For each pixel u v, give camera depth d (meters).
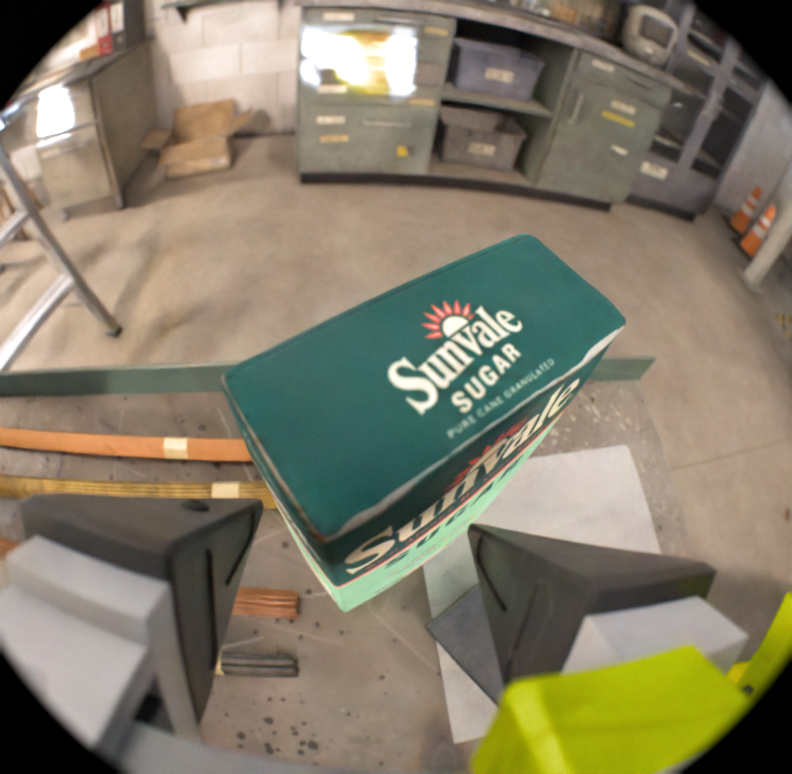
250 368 0.080
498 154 1.812
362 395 0.079
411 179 1.857
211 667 0.056
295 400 0.078
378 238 1.626
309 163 1.650
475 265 0.102
